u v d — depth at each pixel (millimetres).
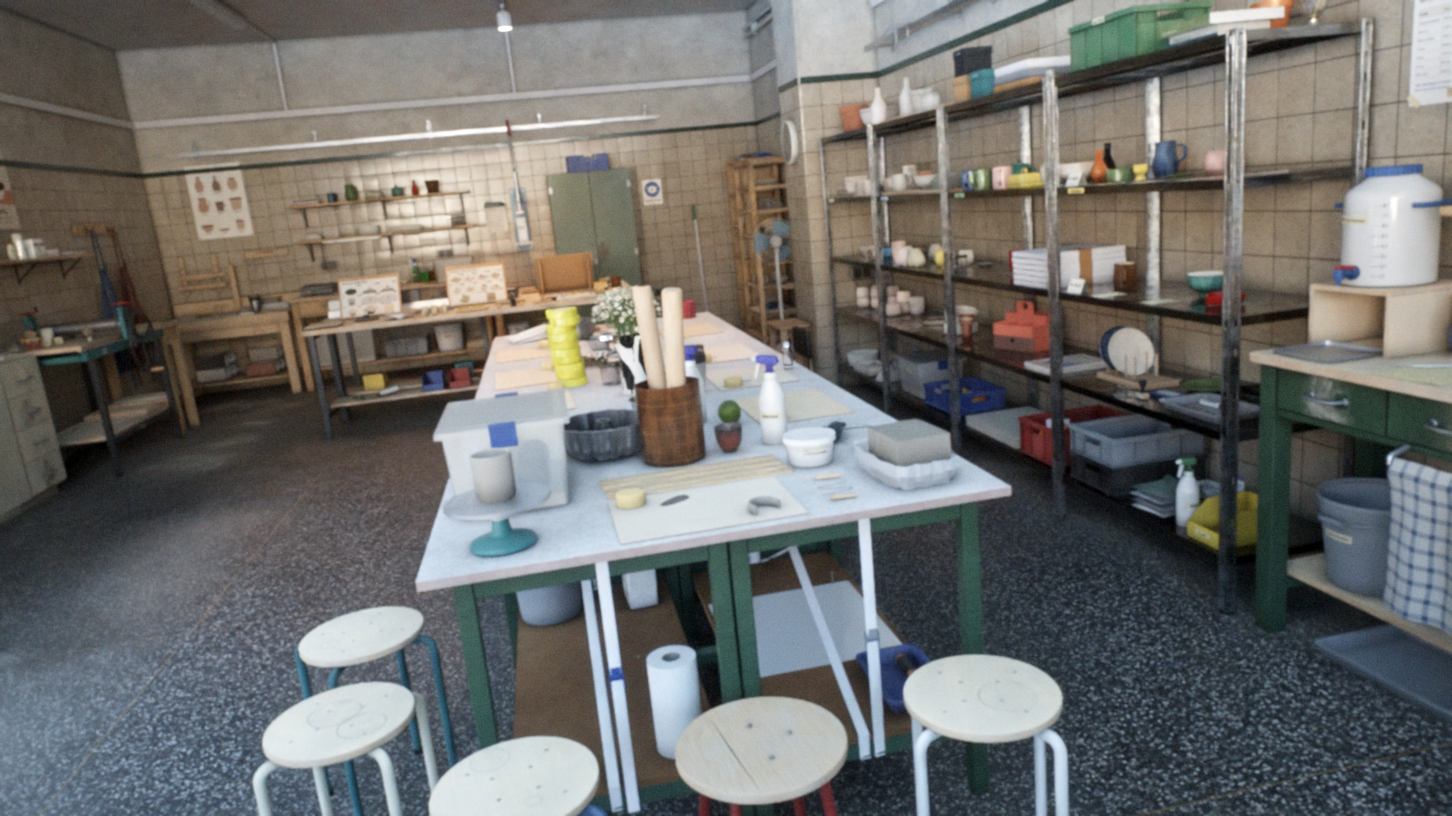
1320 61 2933
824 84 6480
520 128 9499
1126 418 3864
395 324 6762
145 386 8506
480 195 9696
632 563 1985
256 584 4121
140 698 3175
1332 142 2928
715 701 2801
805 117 6497
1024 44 4612
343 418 7421
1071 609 3155
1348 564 2639
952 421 4931
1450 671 2577
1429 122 2606
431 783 2166
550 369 4130
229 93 9075
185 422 8094
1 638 3802
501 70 9508
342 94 9268
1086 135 4204
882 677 2413
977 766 2248
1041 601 3234
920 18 5363
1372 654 2698
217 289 9382
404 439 6633
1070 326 4546
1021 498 4251
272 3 7644
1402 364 2447
